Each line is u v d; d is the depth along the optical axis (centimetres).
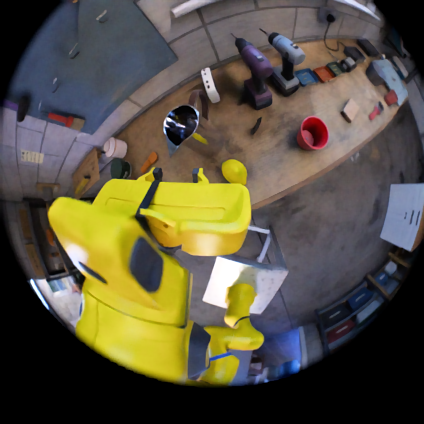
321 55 44.2
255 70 31.5
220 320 115.7
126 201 13.5
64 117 31.5
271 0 24.3
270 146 48.2
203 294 129.2
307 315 81.9
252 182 48.6
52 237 56.6
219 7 27.2
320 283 92.6
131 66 36.9
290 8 27.2
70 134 45.1
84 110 39.7
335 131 41.4
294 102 47.1
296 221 116.5
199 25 33.3
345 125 40.0
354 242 88.8
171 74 51.9
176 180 56.3
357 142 37.7
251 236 126.4
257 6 27.9
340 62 39.3
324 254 100.4
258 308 48.6
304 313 85.2
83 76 26.7
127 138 67.5
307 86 46.0
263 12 30.8
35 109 16.1
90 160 66.7
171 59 42.9
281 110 48.3
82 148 60.6
